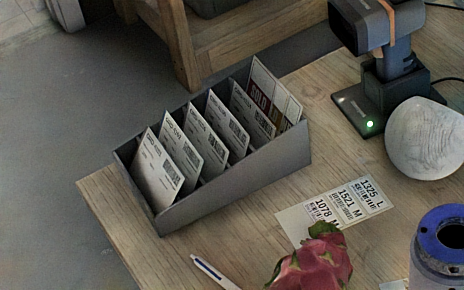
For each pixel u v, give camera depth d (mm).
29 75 2491
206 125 954
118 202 982
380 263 867
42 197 2121
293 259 799
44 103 2386
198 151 976
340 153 987
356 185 947
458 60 1074
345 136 1005
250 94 1023
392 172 954
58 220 2057
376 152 980
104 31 2593
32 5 2724
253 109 966
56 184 2147
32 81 2468
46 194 2126
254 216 938
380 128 991
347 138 1003
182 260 908
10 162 2231
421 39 1114
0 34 2671
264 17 2292
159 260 912
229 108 1017
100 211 976
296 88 1079
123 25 2600
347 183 952
